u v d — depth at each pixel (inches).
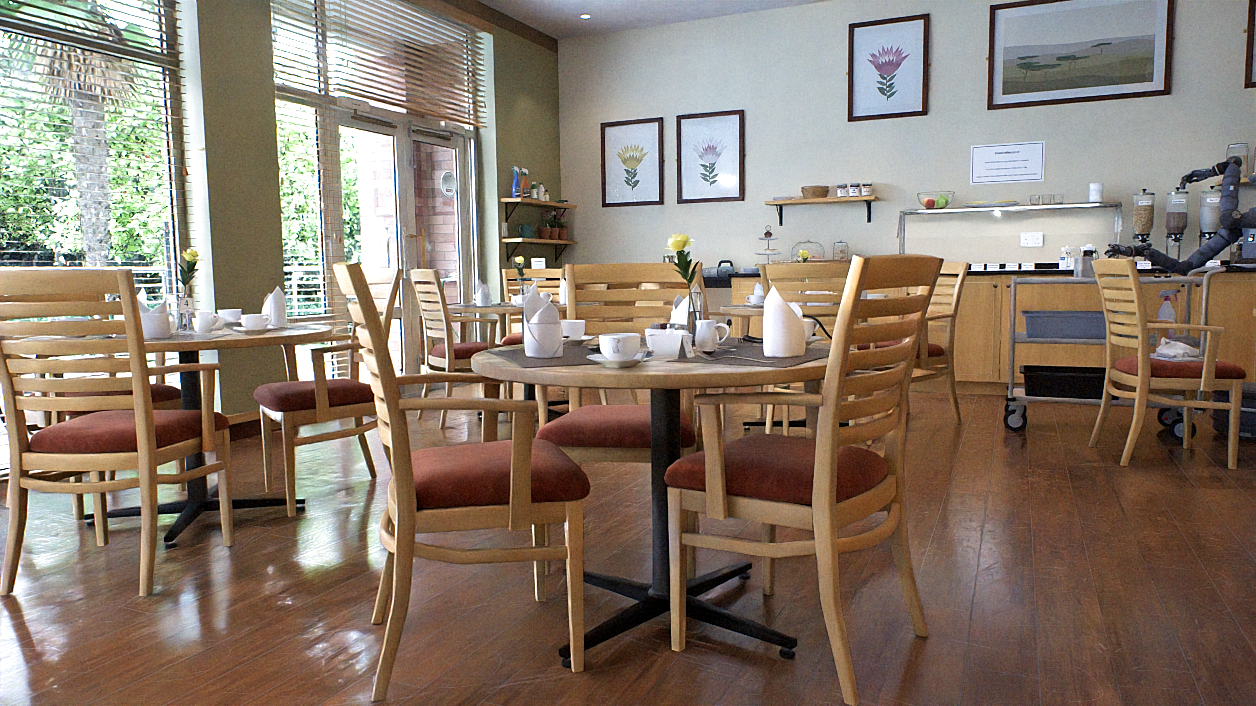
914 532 116.86
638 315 115.54
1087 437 179.76
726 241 294.71
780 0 271.88
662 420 86.40
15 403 98.44
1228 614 88.18
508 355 83.92
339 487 145.83
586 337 97.11
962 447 171.45
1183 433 167.70
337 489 144.48
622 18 288.97
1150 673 75.69
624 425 98.77
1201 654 79.24
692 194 297.88
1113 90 242.30
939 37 260.39
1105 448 168.75
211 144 181.53
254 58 191.05
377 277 145.98
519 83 291.67
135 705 72.41
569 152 316.91
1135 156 241.89
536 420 209.30
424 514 72.69
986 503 130.69
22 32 150.46
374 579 101.59
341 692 74.19
